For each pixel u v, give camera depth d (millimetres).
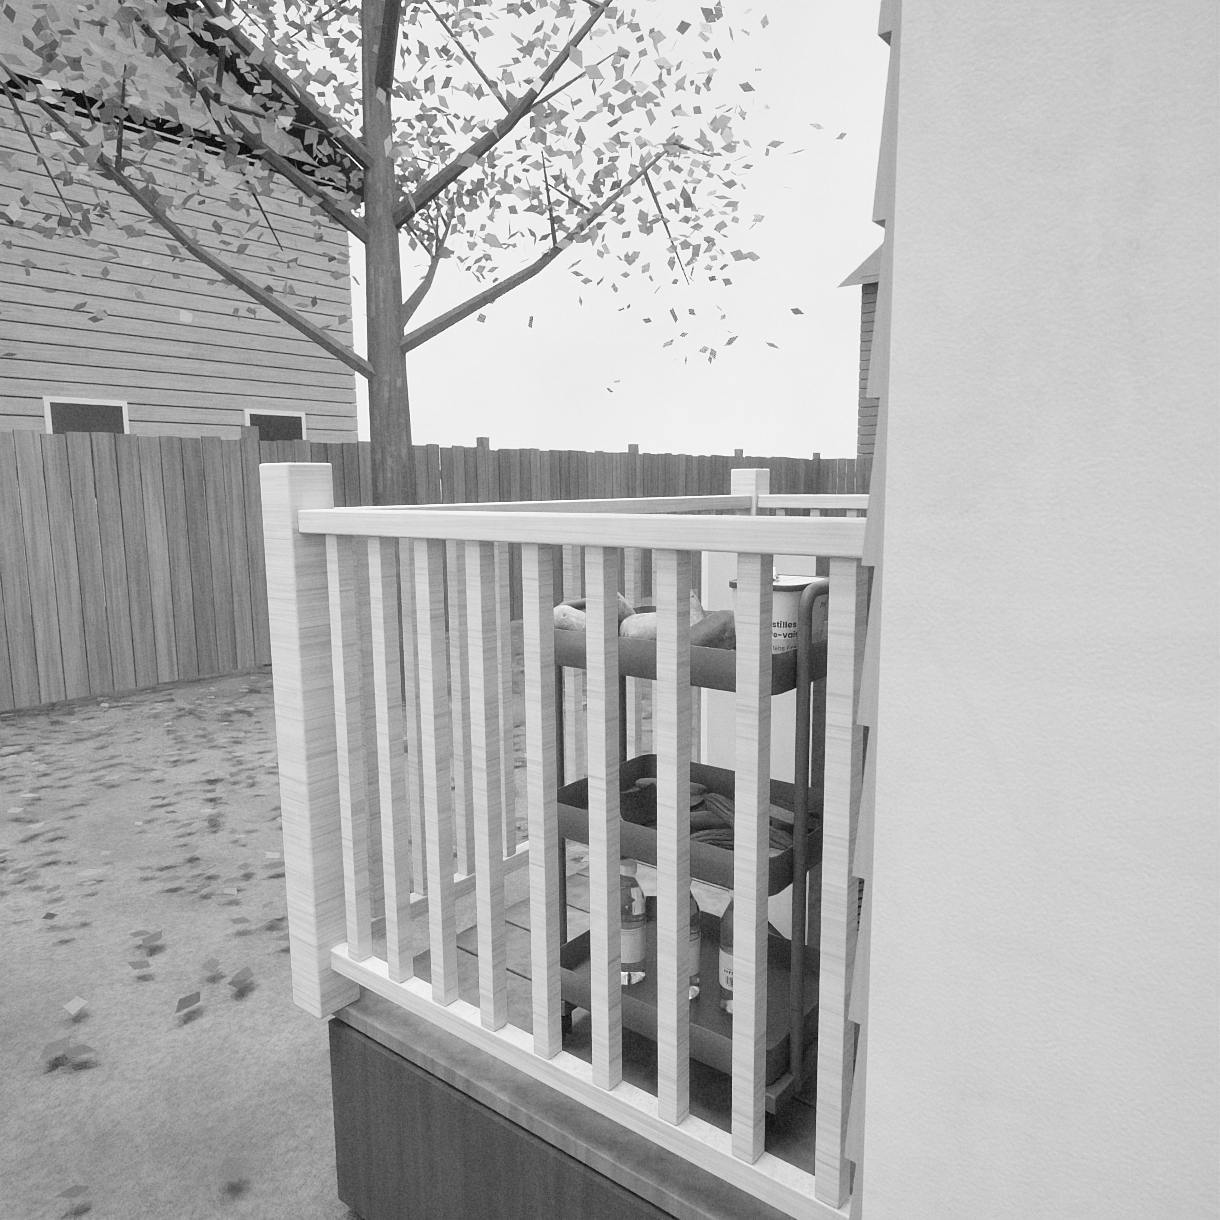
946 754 617
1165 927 547
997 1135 627
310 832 1633
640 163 6117
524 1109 1439
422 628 1414
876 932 665
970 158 564
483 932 1409
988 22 549
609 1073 1279
